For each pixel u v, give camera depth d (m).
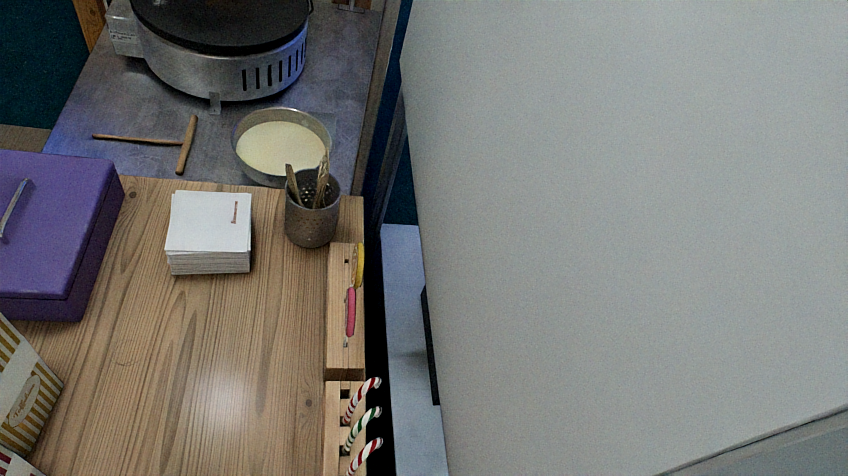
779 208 0.254
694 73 0.314
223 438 0.703
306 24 1.271
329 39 1.488
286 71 1.255
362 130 0.886
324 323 0.838
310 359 0.797
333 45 1.476
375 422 1.634
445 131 0.846
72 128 1.095
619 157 0.383
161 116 1.172
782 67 0.256
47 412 0.666
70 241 0.725
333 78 1.390
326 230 0.891
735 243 0.278
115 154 1.082
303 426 0.737
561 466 0.441
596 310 0.403
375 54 0.768
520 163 0.555
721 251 0.287
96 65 1.218
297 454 0.713
